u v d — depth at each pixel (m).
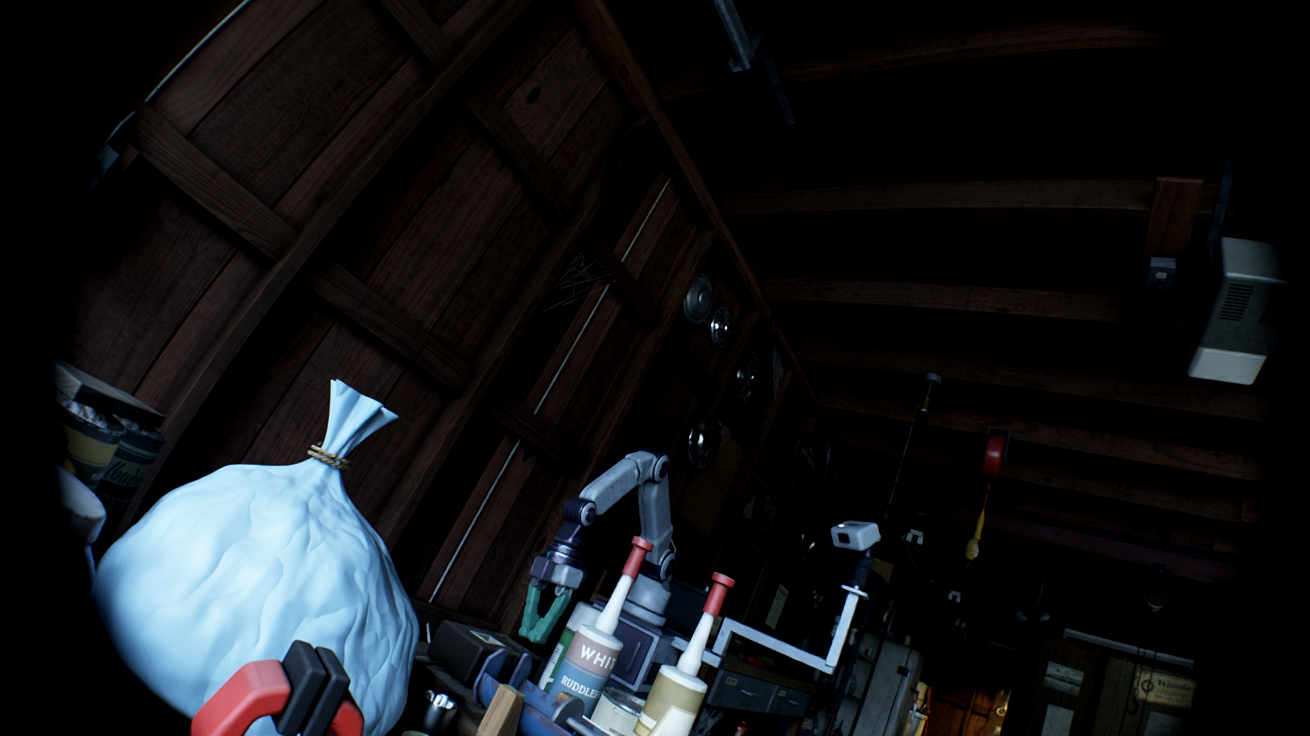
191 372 1.092
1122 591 4.686
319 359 1.321
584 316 2.030
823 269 2.859
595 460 2.060
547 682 0.944
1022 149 2.190
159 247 1.006
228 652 0.365
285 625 0.402
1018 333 3.189
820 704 3.718
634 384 2.179
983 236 2.502
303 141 1.208
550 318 1.905
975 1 1.736
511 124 1.614
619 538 2.378
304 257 1.180
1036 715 4.213
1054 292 2.189
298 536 0.445
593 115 1.924
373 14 1.275
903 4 1.682
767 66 1.733
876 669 4.905
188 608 0.363
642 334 2.312
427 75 1.424
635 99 2.001
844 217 2.644
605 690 0.733
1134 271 2.639
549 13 1.703
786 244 2.839
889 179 2.427
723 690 1.867
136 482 0.532
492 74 1.582
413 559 1.604
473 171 1.589
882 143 2.260
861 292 2.664
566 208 1.833
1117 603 5.101
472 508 1.752
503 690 0.379
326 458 0.529
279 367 1.246
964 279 2.883
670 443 2.586
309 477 0.516
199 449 1.122
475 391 1.600
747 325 2.896
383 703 0.467
